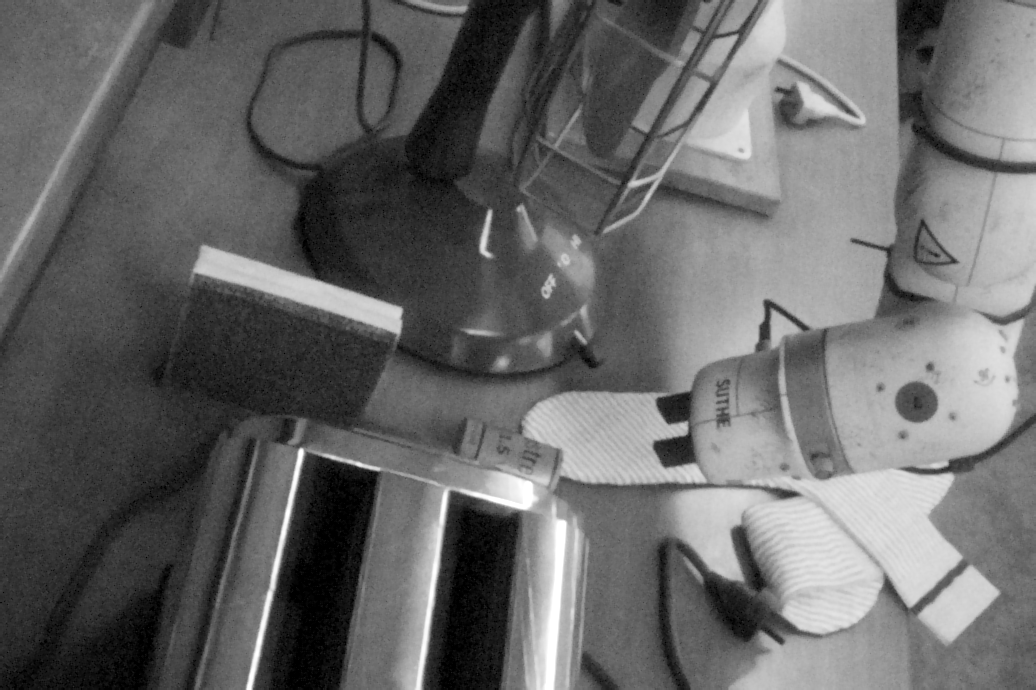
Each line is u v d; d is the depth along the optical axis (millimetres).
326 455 646
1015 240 744
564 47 844
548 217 982
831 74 1271
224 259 817
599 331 1004
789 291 1090
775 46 1102
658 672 859
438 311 928
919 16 2761
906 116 2863
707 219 1108
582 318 975
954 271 756
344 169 978
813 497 961
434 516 643
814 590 925
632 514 921
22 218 365
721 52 1075
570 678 621
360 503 667
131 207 937
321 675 635
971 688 2109
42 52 400
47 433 822
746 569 924
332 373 841
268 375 849
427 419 913
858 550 950
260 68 1049
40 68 396
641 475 935
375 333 819
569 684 619
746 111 1163
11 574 767
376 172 970
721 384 827
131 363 867
